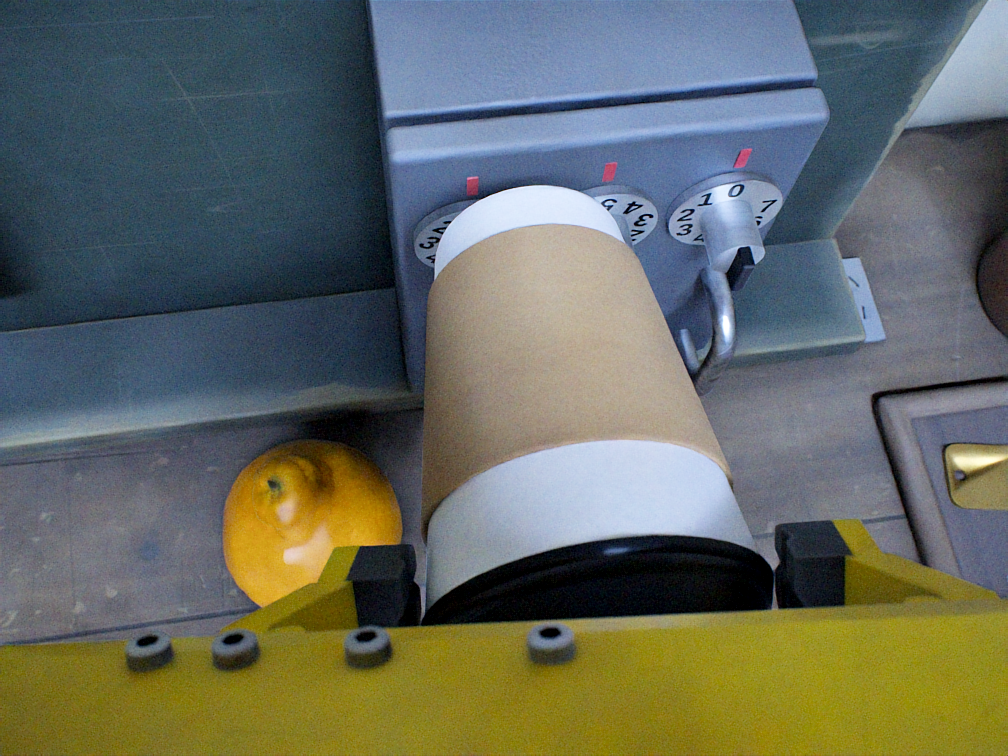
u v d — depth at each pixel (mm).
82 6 287
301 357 448
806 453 461
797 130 276
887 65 369
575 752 111
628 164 279
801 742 110
